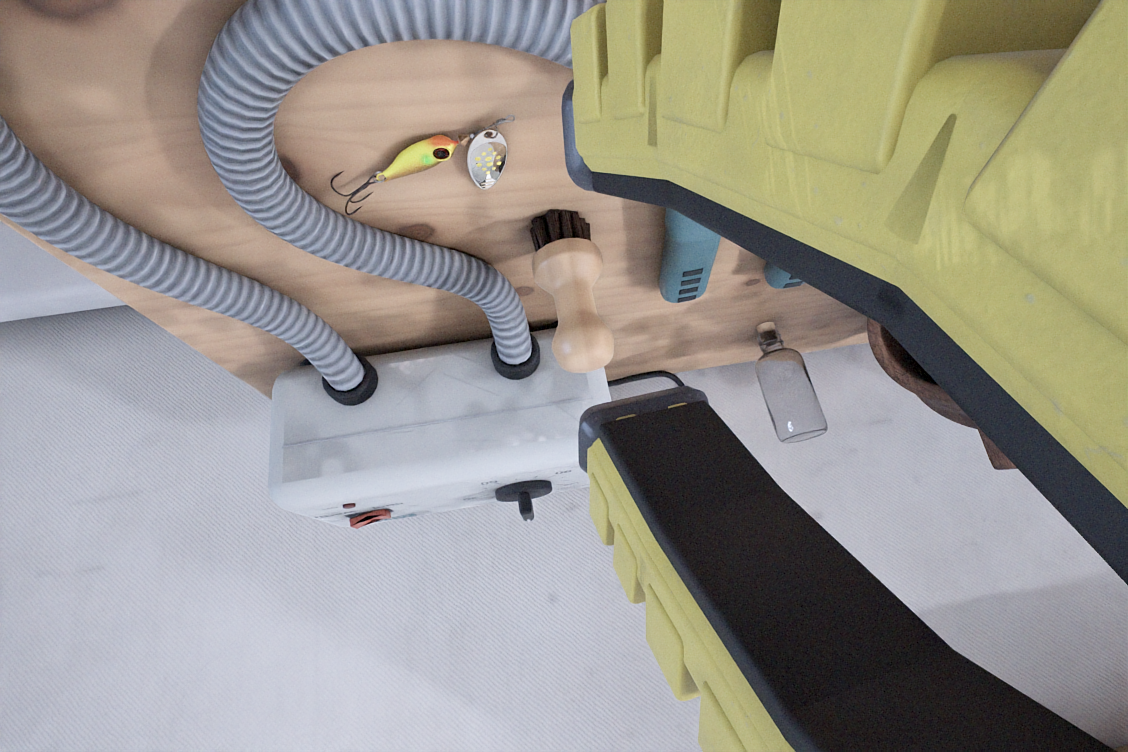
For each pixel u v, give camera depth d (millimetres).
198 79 188
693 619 61
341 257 254
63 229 211
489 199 269
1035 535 515
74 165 211
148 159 214
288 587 491
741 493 73
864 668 51
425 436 353
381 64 194
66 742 443
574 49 60
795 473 536
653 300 398
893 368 377
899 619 55
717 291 403
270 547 504
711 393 568
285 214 225
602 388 372
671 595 65
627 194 59
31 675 462
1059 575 501
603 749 445
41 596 486
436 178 250
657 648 71
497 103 218
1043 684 466
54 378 569
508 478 370
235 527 511
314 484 341
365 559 501
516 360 354
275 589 490
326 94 201
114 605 484
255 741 445
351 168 236
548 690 461
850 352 588
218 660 468
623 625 481
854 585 59
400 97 208
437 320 371
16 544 504
